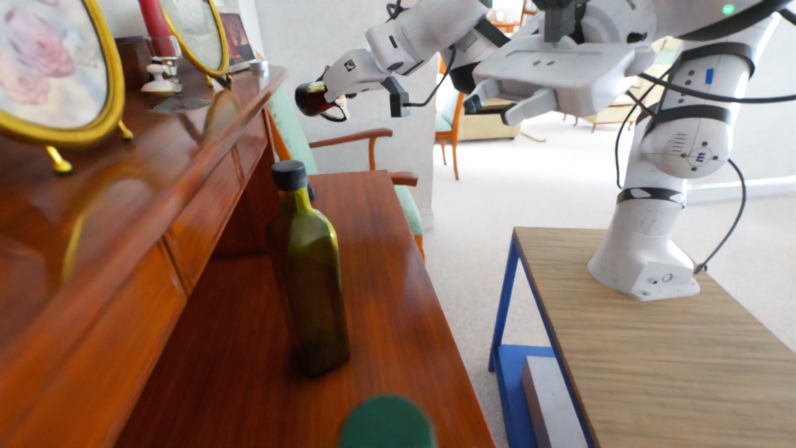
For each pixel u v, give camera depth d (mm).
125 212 184
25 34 224
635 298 753
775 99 357
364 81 630
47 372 115
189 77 651
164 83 472
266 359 487
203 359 488
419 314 558
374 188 983
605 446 495
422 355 489
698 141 551
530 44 423
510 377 1145
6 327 114
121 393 181
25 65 219
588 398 558
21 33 221
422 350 497
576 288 786
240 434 398
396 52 559
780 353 628
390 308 570
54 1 252
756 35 522
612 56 316
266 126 590
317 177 1058
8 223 175
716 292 769
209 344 511
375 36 539
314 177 1058
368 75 579
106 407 169
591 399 556
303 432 399
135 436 397
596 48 342
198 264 286
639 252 733
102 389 168
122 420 177
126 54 529
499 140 3913
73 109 247
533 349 1242
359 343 509
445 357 486
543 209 2476
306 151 1412
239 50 744
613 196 2644
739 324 688
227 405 429
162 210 197
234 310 571
